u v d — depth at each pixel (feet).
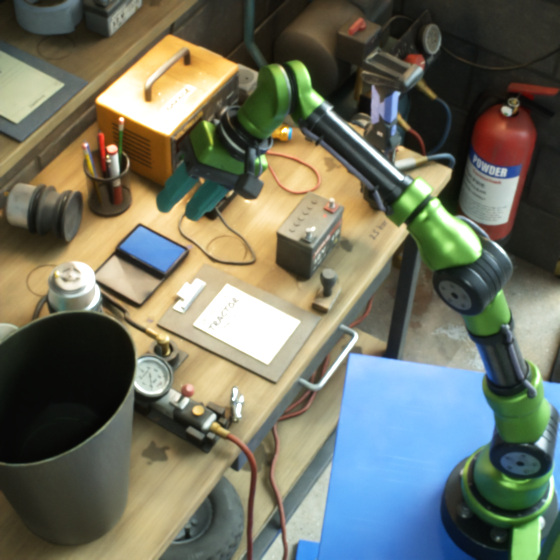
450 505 5.634
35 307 6.568
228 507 7.654
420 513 5.769
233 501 7.692
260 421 6.180
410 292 8.149
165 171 7.017
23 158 7.075
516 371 4.812
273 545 8.495
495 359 4.775
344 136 4.482
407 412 6.142
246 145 4.596
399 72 6.194
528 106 8.652
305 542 8.467
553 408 5.210
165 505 5.816
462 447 6.017
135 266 6.768
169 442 6.047
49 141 7.241
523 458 5.110
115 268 6.753
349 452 5.977
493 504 5.411
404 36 8.257
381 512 5.766
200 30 8.299
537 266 10.247
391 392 6.218
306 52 8.075
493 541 5.519
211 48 8.566
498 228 9.495
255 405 6.209
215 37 8.543
